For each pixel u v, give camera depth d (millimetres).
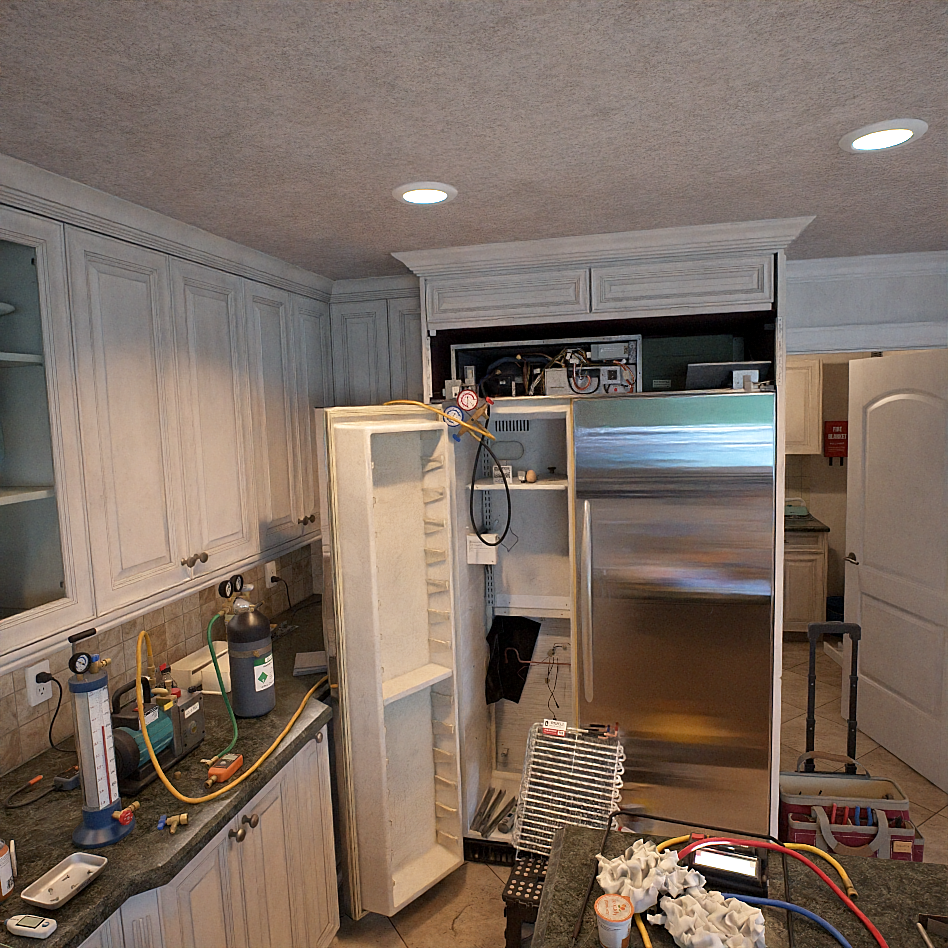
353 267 2646
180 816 1558
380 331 2926
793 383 5036
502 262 2371
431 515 2426
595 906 1169
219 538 2195
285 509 2596
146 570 1876
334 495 2135
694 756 2410
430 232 2155
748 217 2084
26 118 1219
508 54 1066
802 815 2411
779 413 2226
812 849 1371
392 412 2297
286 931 1928
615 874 1299
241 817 1728
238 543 2293
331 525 2144
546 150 1484
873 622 3528
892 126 1362
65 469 1596
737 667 2342
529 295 2366
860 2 940
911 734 3263
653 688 2421
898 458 3295
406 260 2427
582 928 1204
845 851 2320
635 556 2389
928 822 2850
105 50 1004
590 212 1984
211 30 965
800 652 4844
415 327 2884
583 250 2289
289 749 1909
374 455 2265
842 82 1187
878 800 2375
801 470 5398
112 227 1723
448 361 2764
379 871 2244
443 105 1243
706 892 1236
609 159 1550
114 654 2178
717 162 1587
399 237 2205
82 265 1650
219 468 2192
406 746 2426
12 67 1037
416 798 2473
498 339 2928
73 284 1627
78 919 1254
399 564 2367
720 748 2384
